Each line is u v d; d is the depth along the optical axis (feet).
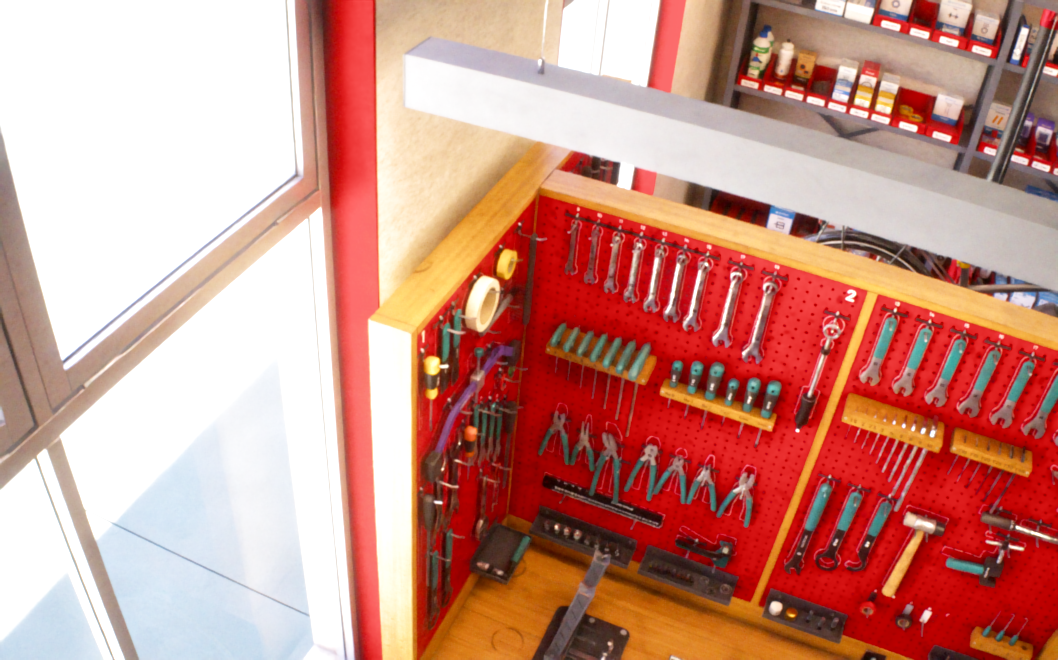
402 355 5.793
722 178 4.039
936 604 7.849
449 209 7.052
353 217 6.034
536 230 7.338
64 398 4.266
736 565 8.548
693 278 7.015
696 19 13.428
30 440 4.105
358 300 6.441
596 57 10.697
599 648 8.566
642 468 8.325
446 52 4.359
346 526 7.952
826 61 15.680
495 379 7.619
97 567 4.851
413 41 5.674
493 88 4.234
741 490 7.922
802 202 3.950
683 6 12.430
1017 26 13.472
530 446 8.754
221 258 5.133
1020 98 10.598
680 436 7.940
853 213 3.882
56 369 4.158
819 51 15.631
